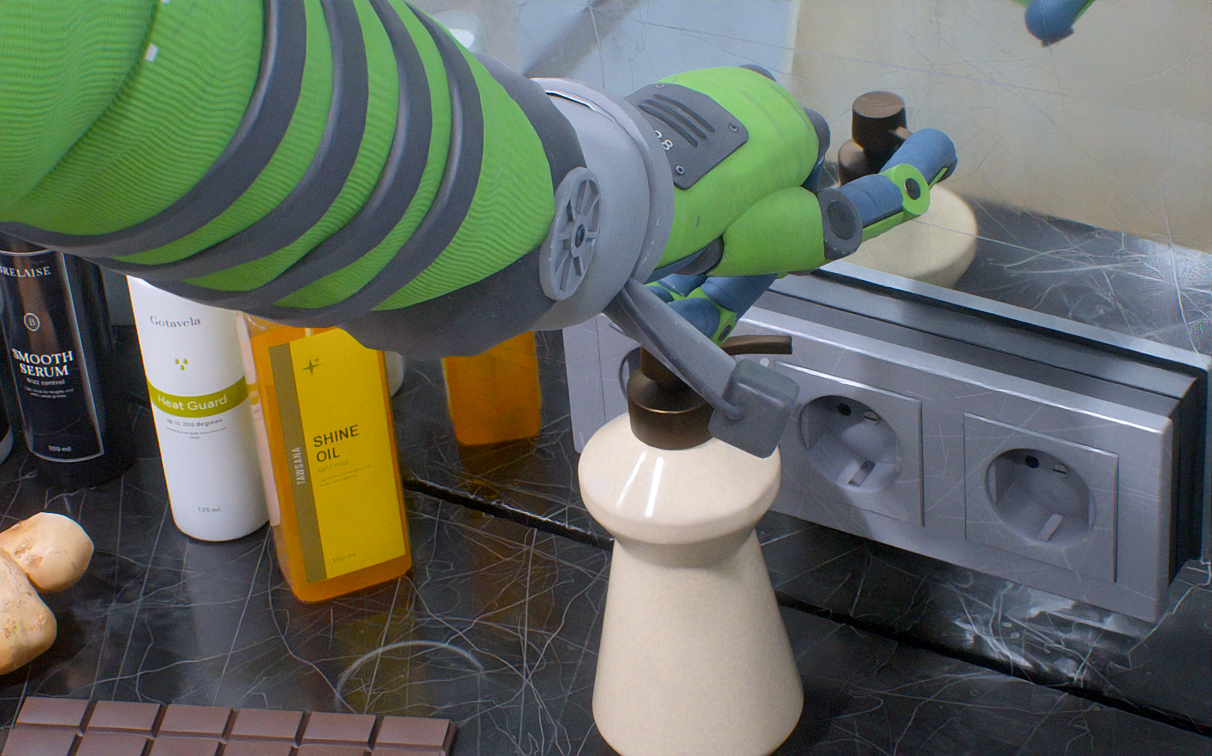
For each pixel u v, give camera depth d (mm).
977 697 1223
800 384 1173
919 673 1236
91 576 1314
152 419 1393
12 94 540
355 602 1290
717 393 878
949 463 1160
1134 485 1123
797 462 1195
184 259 680
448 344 823
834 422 1200
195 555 1320
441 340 822
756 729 1181
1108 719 1209
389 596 1292
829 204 1000
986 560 1177
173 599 1299
